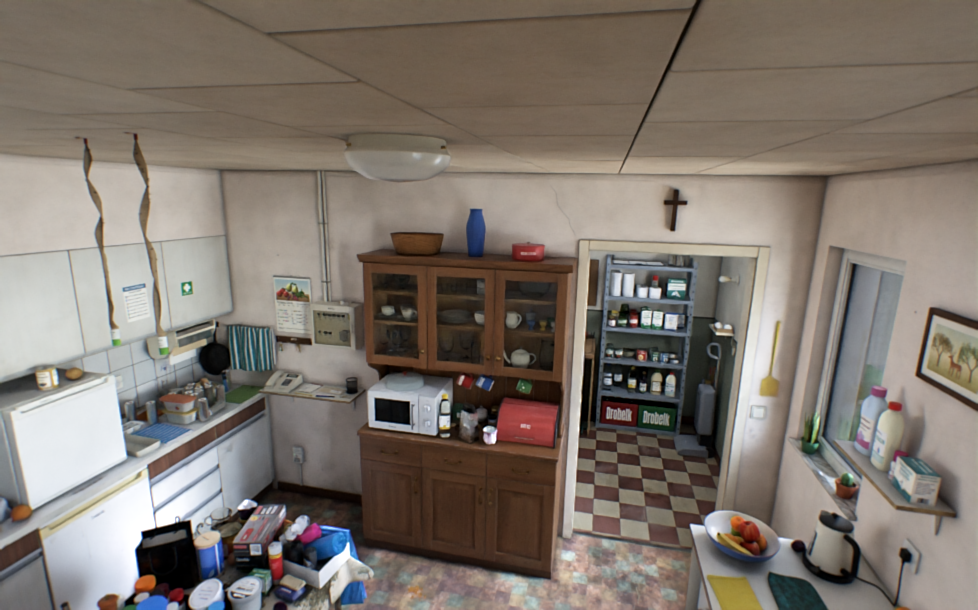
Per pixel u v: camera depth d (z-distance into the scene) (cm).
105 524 254.7
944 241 171.0
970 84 61.2
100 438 255.1
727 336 445.9
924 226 182.2
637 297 481.9
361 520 360.4
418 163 125.9
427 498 312.5
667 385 497.0
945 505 160.3
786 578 191.1
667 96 72.0
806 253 275.8
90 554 248.0
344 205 332.3
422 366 308.4
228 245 359.3
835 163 183.5
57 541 231.9
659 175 283.9
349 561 222.8
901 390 189.1
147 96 80.6
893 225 201.8
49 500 235.5
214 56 55.7
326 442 376.3
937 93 66.5
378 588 298.5
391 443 310.0
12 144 177.0
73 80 69.8
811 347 270.7
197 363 379.7
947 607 157.9
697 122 95.1
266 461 379.3
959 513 155.6
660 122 96.3
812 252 275.0
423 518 316.4
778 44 47.2
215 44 51.1
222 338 377.8
